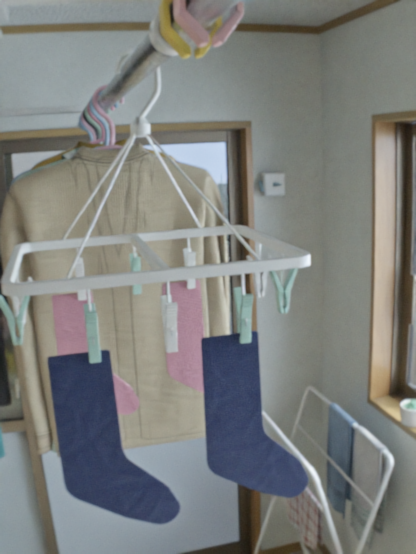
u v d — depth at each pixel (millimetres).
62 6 1659
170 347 617
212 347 635
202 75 2061
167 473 2414
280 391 2403
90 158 1034
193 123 2075
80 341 857
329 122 2163
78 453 614
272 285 2298
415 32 1572
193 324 901
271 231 2253
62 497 2303
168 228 1099
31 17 1758
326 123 2188
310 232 2300
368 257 1987
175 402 1161
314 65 2171
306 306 2359
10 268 639
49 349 1067
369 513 1856
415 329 2539
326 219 2278
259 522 2496
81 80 1948
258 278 817
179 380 912
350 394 2208
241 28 2054
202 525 2516
